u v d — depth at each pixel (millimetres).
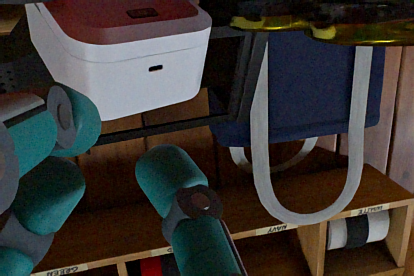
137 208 696
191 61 208
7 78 299
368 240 712
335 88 515
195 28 197
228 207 677
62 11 182
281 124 519
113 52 175
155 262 621
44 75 289
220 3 339
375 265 735
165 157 125
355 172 558
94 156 663
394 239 724
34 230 117
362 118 537
